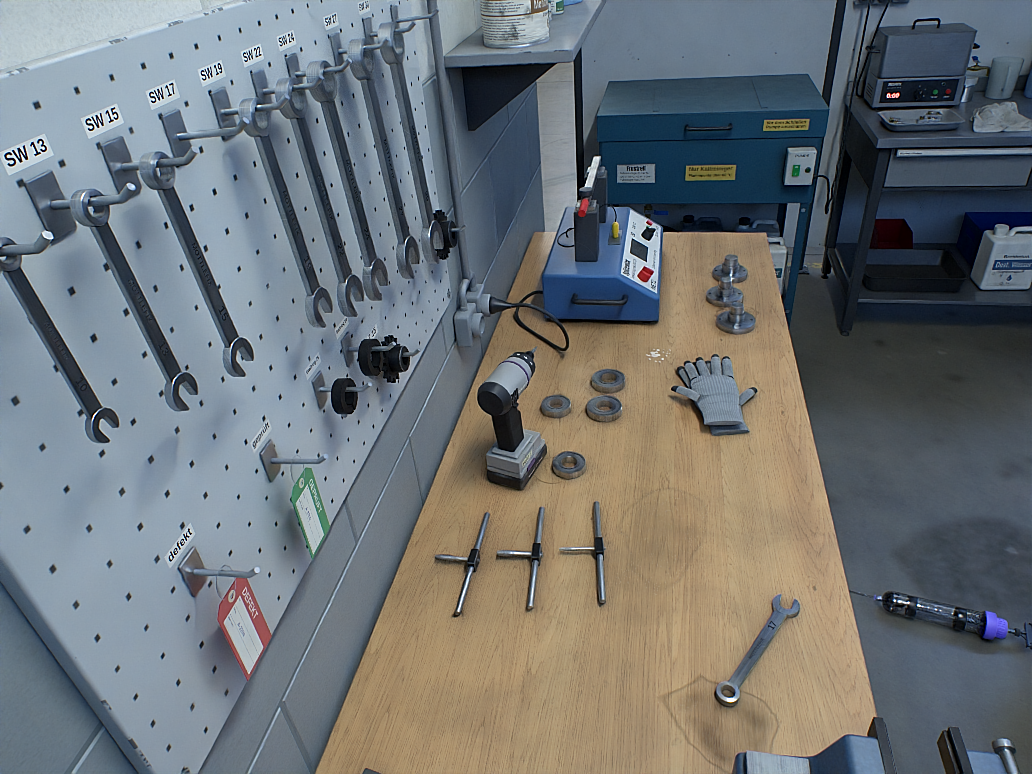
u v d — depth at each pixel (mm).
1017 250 2958
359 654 1074
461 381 1562
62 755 531
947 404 2764
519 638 1058
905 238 3406
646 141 2833
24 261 459
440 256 1237
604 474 1334
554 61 1301
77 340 503
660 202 2961
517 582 1144
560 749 918
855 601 2071
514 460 1286
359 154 949
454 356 1500
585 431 1442
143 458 574
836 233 3515
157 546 595
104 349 528
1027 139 2602
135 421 563
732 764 886
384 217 1043
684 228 3379
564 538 1212
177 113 591
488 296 1555
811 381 2955
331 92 782
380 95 1009
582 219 1707
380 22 997
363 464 1057
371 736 953
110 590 545
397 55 956
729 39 3196
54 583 493
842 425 2712
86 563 520
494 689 994
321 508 820
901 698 1824
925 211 3451
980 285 3075
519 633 1066
